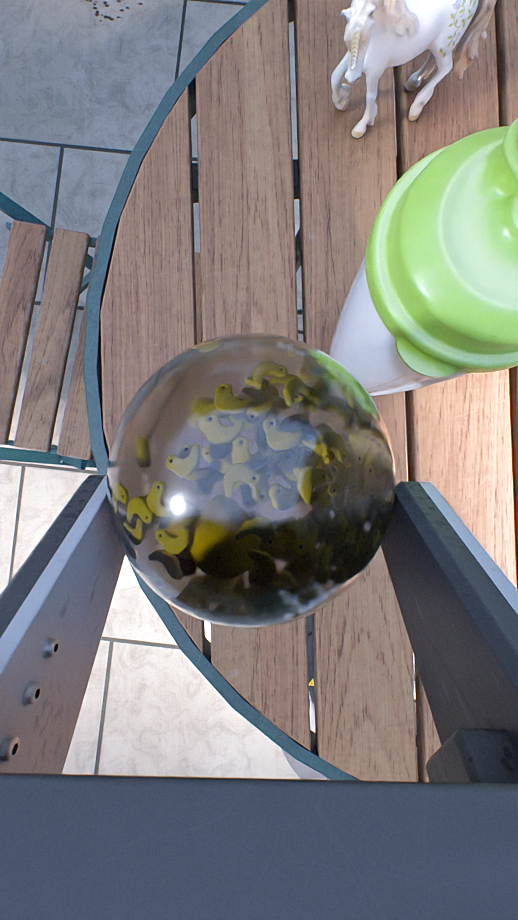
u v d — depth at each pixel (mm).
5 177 1042
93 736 1020
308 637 848
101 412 299
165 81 1042
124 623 1023
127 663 1022
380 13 216
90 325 299
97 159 1042
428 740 290
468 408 293
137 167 300
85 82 1044
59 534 70
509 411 293
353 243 295
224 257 296
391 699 290
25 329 574
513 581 290
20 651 51
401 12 220
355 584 292
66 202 1040
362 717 290
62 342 572
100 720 1021
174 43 1043
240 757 1015
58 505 1029
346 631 291
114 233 300
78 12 1047
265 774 1013
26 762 53
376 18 217
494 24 297
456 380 293
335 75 264
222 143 297
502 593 60
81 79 1044
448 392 293
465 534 72
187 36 1043
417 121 296
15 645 51
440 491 292
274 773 1013
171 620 295
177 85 300
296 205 1032
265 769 1013
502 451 292
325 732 290
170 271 296
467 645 59
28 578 61
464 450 292
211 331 295
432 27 233
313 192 296
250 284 296
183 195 297
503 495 291
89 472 1031
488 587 61
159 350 296
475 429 292
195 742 1016
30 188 1041
